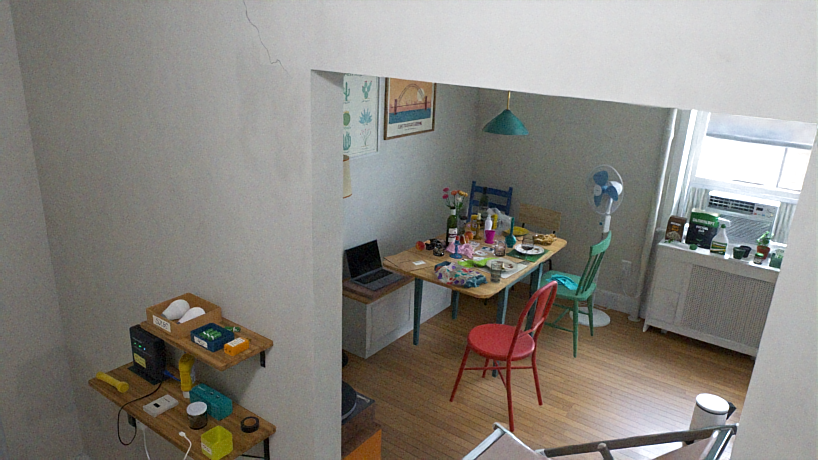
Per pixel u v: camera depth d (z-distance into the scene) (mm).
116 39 1891
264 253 1712
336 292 1715
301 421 1804
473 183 5441
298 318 1693
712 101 949
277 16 1458
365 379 3891
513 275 3749
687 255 4379
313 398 1742
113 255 2251
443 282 3587
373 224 4470
